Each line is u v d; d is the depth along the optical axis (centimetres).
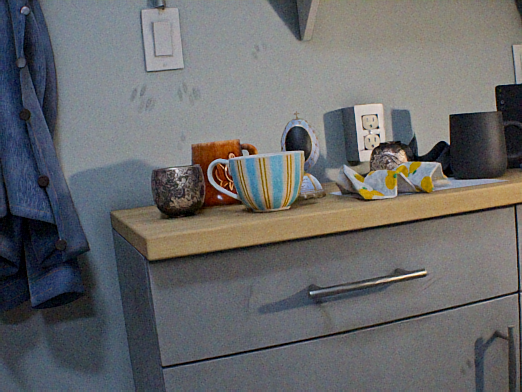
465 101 145.6
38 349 121.4
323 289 87.0
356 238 92.5
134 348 115.4
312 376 91.9
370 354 94.4
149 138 125.4
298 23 132.8
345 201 97.0
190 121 127.6
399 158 113.7
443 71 143.5
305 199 106.2
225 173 107.9
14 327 119.8
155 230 86.5
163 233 82.6
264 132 132.1
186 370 86.4
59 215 104.6
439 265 96.9
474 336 99.7
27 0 110.1
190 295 86.0
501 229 99.9
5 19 104.1
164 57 124.8
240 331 88.3
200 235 83.4
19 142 102.5
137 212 114.9
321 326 91.8
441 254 96.9
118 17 122.1
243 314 88.3
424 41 141.7
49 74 116.7
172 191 96.6
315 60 134.4
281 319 89.9
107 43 121.9
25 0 109.6
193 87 127.3
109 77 122.4
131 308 109.7
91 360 124.5
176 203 97.0
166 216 102.8
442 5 142.6
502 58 148.2
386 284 89.7
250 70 130.5
